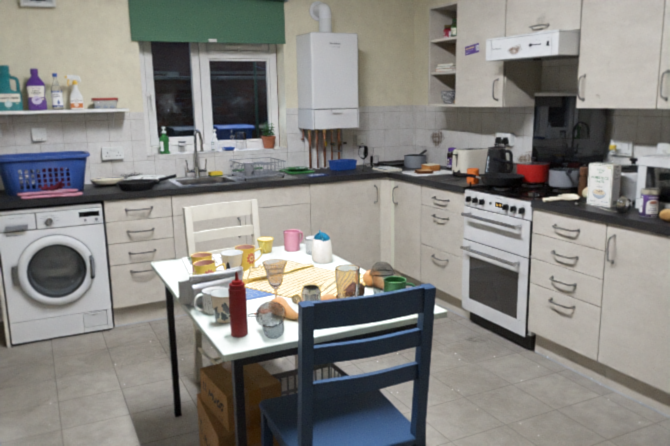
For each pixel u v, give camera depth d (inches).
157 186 167.60
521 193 148.35
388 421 79.92
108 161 176.62
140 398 125.79
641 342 115.26
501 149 166.58
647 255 112.20
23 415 119.80
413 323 83.81
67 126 170.46
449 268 167.31
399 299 69.27
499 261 144.43
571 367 134.97
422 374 73.53
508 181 148.90
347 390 70.06
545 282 135.76
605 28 128.18
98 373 137.66
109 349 150.83
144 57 182.86
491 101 161.75
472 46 166.17
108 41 171.50
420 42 209.48
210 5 181.06
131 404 123.38
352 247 190.09
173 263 113.30
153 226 162.90
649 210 114.42
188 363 142.04
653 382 113.83
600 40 129.59
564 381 129.90
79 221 154.86
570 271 129.00
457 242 162.90
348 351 68.63
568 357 135.46
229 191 170.19
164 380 133.66
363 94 208.15
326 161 206.19
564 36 132.56
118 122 175.98
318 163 202.01
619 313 119.02
